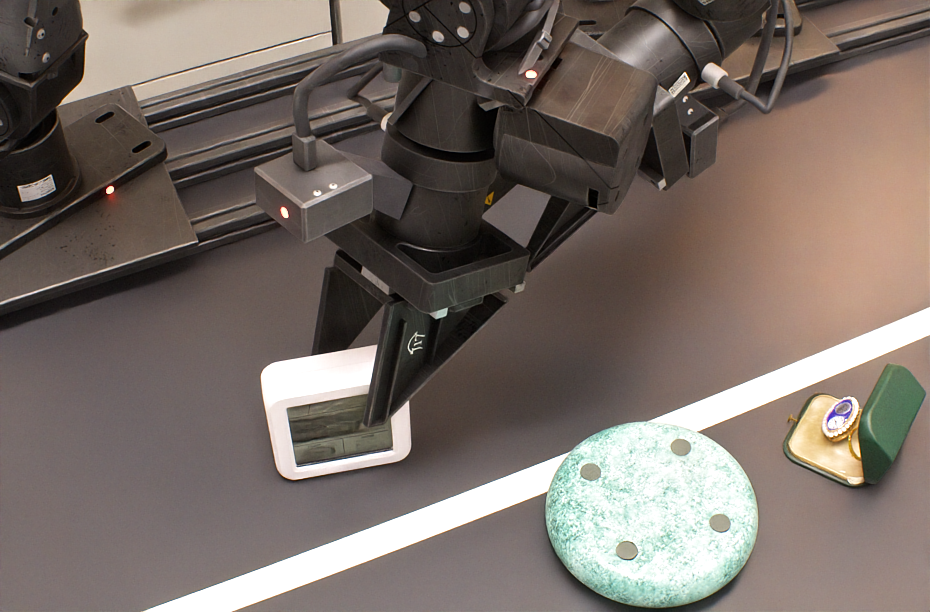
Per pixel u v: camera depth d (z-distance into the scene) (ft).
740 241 3.063
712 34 2.491
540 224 2.477
